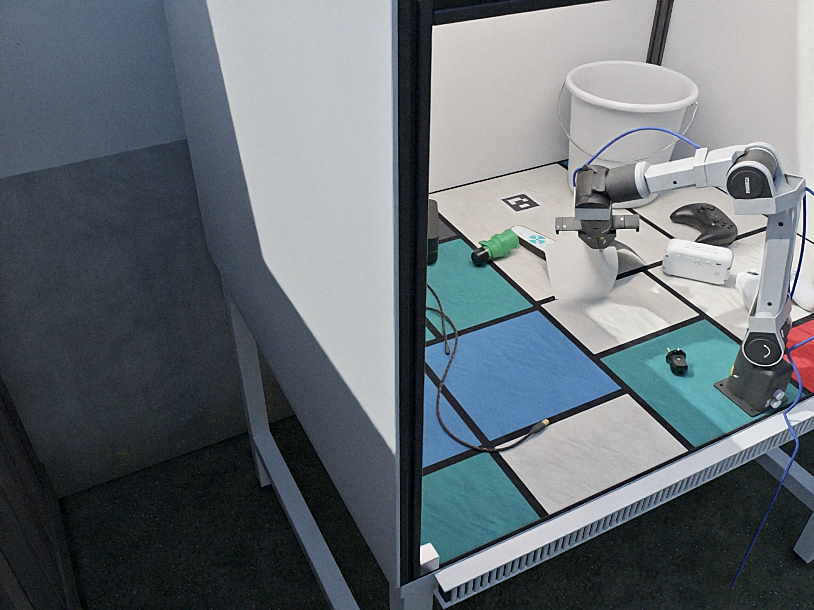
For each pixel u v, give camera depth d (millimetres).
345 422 983
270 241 1084
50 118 1527
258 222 1121
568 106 1910
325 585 1609
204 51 1137
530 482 1129
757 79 1688
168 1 1289
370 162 656
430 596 1060
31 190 1587
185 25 1213
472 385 1300
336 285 850
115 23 1489
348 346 873
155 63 1569
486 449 1175
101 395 1955
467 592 1020
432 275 1569
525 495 1109
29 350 1786
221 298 1972
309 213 867
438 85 1700
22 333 1753
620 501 1103
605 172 1212
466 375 1321
